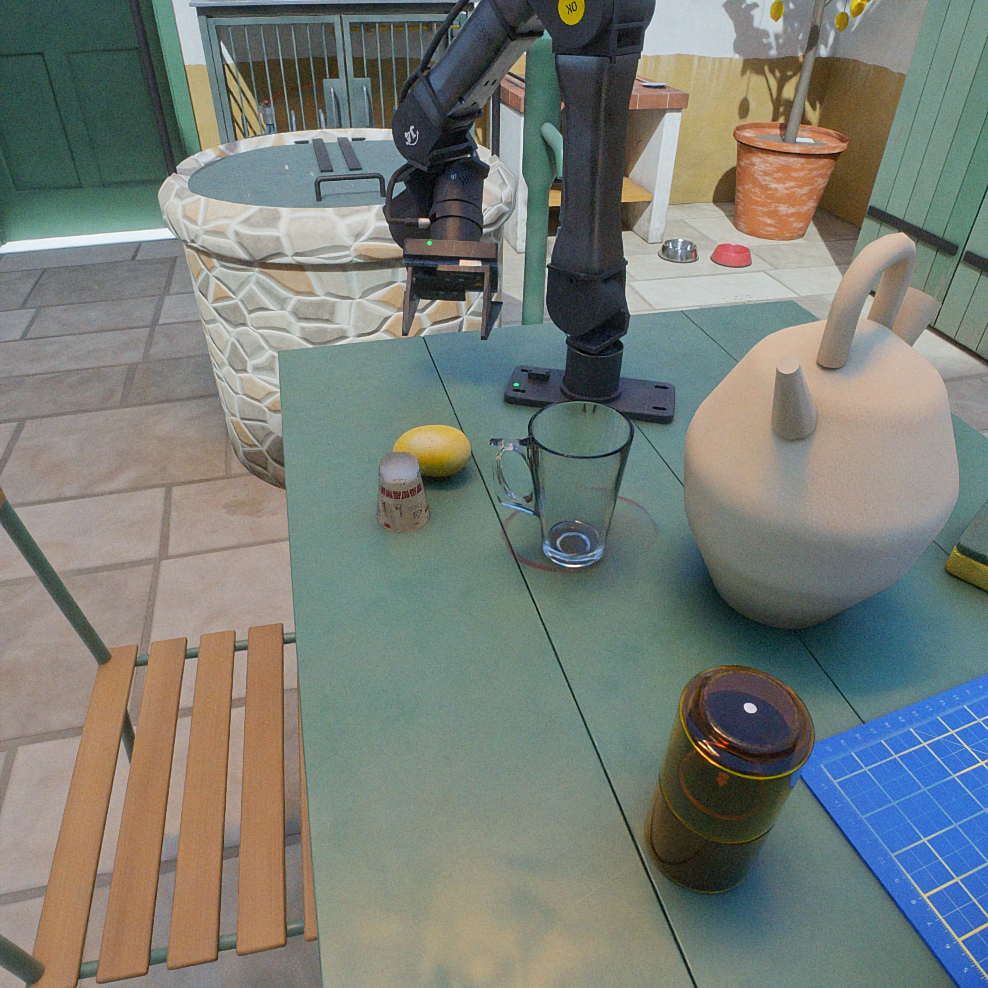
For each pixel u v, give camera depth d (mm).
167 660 882
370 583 587
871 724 483
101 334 2627
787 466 446
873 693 507
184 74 3058
